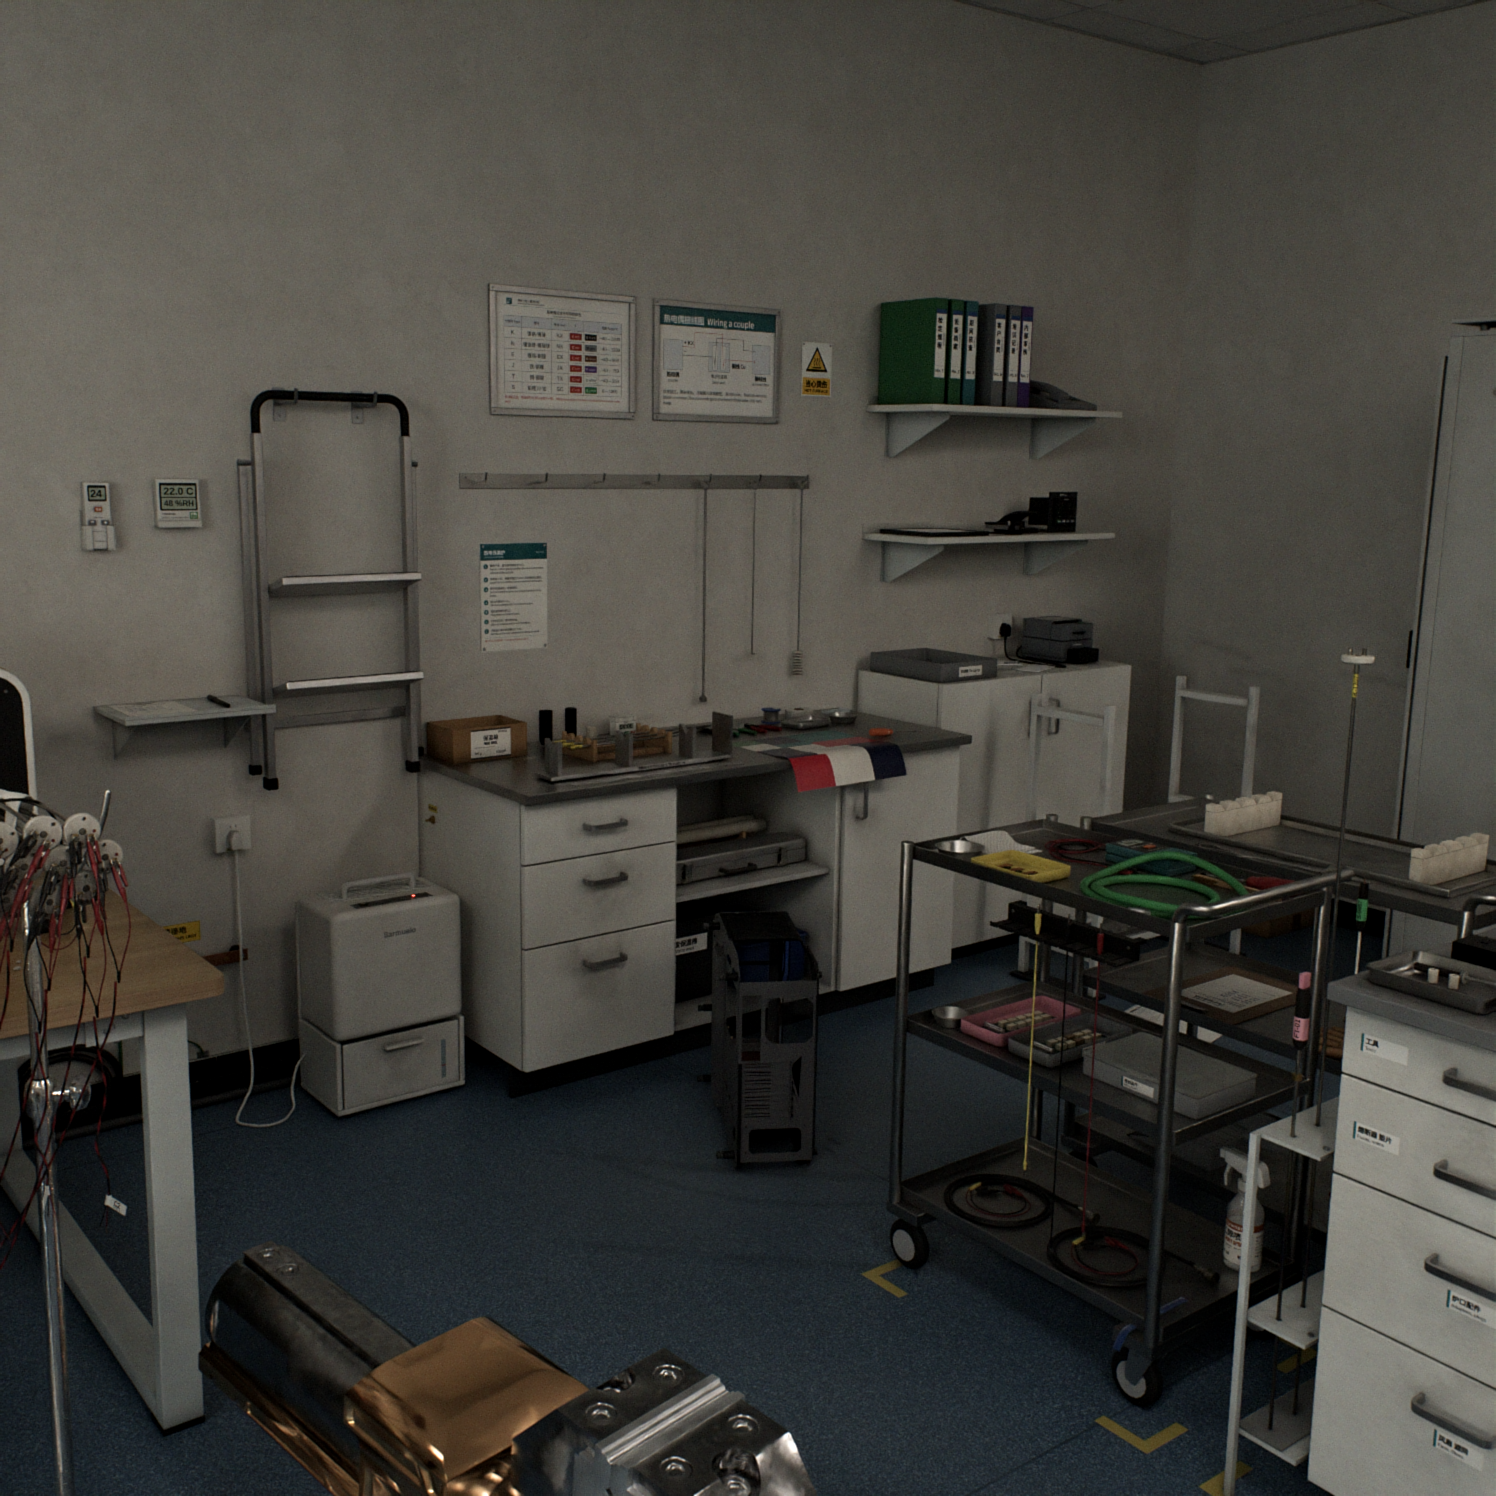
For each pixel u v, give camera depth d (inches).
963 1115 153.31
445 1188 136.45
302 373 150.99
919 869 181.92
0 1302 117.80
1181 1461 101.46
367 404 152.49
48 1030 93.71
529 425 166.79
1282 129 214.81
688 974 170.80
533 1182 137.80
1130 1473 100.15
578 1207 133.41
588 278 168.42
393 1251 125.73
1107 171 215.12
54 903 77.75
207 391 145.81
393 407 157.14
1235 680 229.03
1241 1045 173.13
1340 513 213.40
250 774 152.22
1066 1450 102.27
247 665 150.09
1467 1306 85.02
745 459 184.99
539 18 160.39
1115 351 221.90
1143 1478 99.70
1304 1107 111.54
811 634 195.50
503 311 162.64
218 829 151.47
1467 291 197.08
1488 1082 82.80
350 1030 148.15
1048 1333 115.70
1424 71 198.81
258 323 147.71
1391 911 185.08
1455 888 113.28
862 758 170.62
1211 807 128.26
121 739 143.37
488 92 158.22
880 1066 165.14
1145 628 235.73
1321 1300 98.08
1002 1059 113.29
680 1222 131.12
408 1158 142.06
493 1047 157.34
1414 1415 88.23
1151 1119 105.59
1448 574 175.19
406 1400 77.24
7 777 102.36
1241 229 221.16
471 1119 150.45
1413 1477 88.69
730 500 184.58
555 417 168.56
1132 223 219.86
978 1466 100.47
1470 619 173.73
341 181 150.47
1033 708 188.92
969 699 192.02
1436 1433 87.26
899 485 200.67
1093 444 222.14
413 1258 124.70
